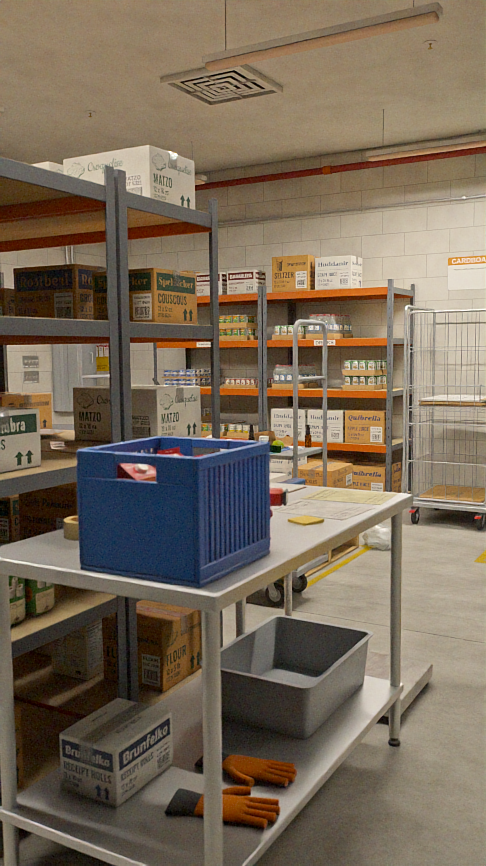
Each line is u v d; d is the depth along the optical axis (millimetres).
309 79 5296
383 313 7209
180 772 2237
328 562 5202
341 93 5591
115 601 2605
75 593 2650
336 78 5282
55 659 3175
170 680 3024
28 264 7654
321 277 6837
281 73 5177
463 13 4282
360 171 7191
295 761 2291
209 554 1719
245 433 7359
